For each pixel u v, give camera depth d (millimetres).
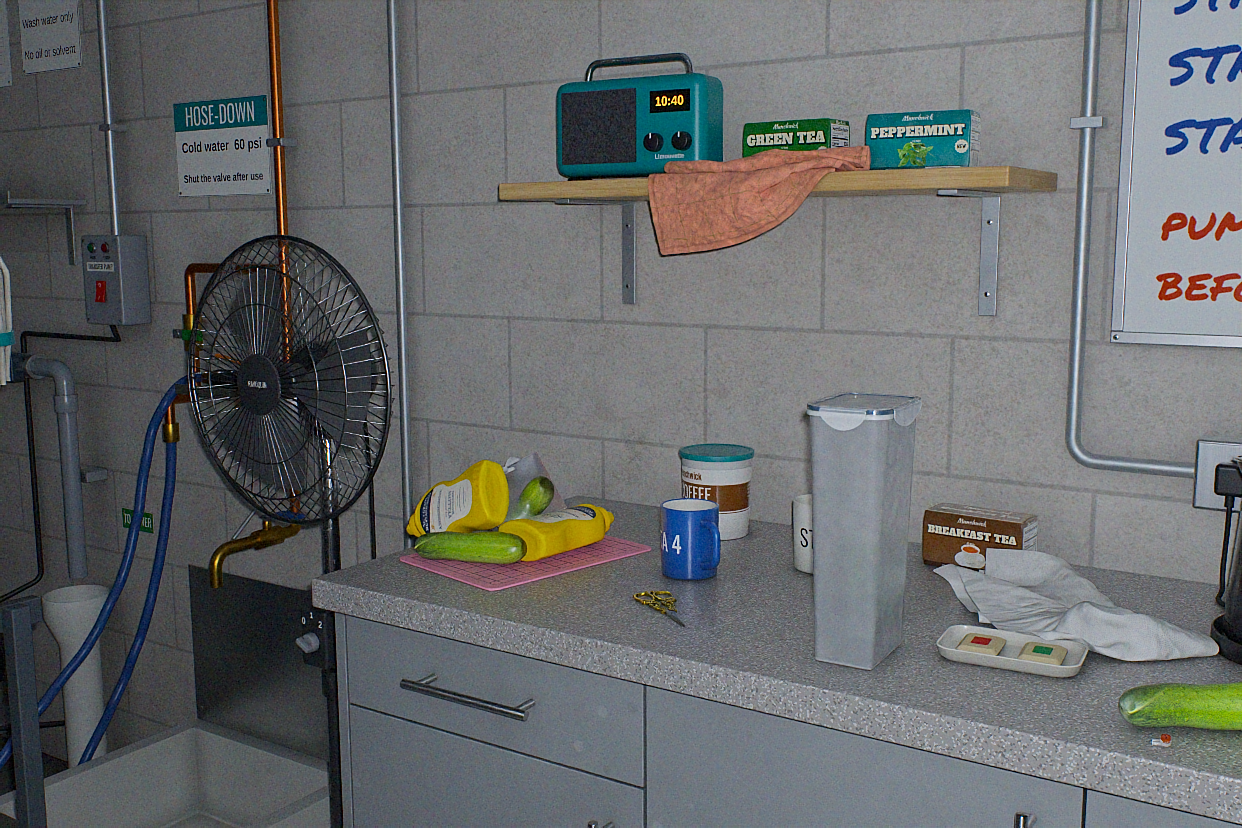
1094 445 1652
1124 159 1571
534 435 2187
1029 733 1118
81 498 2886
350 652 1670
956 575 1539
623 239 2023
